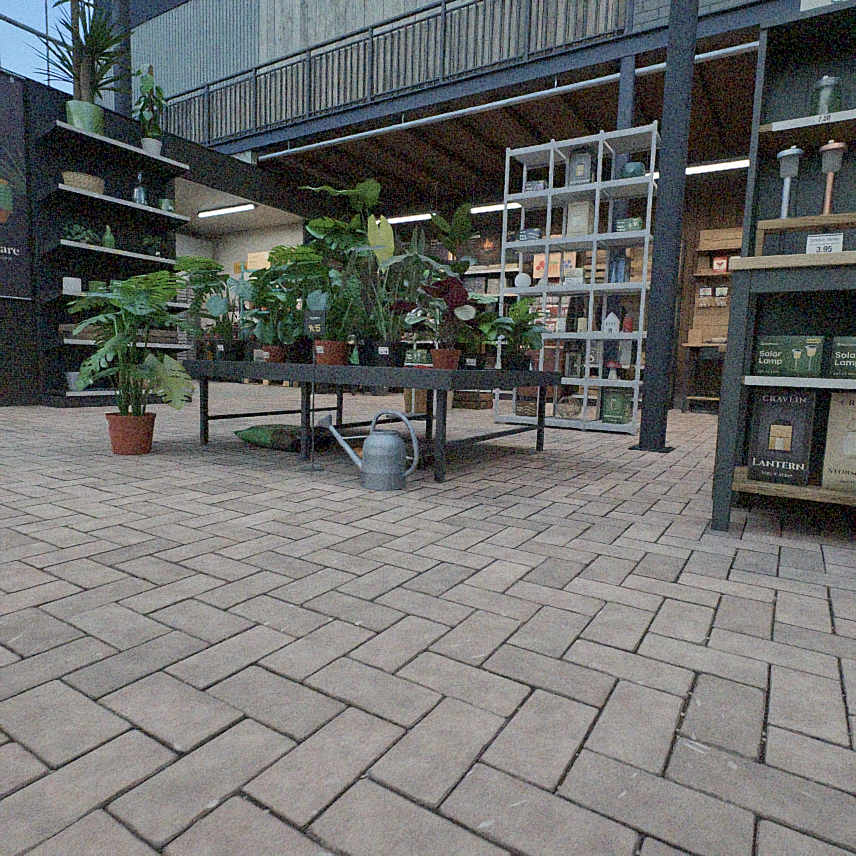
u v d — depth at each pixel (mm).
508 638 1101
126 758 737
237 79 8449
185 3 8928
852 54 1950
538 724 835
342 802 675
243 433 3349
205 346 12769
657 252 3588
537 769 740
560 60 5269
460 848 617
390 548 1604
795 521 2033
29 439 3347
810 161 2030
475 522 1893
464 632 1112
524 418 4967
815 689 949
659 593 1338
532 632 1122
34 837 614
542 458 3254
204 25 8737
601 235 4512
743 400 2167
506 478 2642
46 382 5458
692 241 7502
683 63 3435
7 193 5084
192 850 604
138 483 2303
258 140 7364
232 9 8372
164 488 2233
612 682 951
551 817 662
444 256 9446
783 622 1205
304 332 2689
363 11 7178
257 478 2474
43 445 3151
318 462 2898
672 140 3497
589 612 1224
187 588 1281
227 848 608
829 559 1624
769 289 1762
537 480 2630
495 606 1237
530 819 658
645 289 4379
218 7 8519
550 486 2494
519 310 3317
